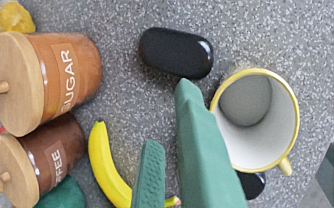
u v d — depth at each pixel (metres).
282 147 0.165
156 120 0.295
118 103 0.308
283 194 0.261
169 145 0.298
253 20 0.228
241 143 0.212
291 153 0.246
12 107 0.194
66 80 0.227
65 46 0.234
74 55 0.244
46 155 0.257
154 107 0.292
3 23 0.267
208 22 0.245
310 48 0.213
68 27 0.308
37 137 0.258
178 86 0.129
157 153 0.146
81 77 0.255
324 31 0.203
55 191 0.331
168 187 0.314
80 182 0.376
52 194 0.323
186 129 0.086
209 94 0.264
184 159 0.075
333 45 0.202
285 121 0.175
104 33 0.291
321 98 0.220
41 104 0.193
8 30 0.275
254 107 0.243
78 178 0.375
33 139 0.251
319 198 1.089
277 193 0.263
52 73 0.205
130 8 0.271
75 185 0.370
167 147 0.299
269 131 0.205
